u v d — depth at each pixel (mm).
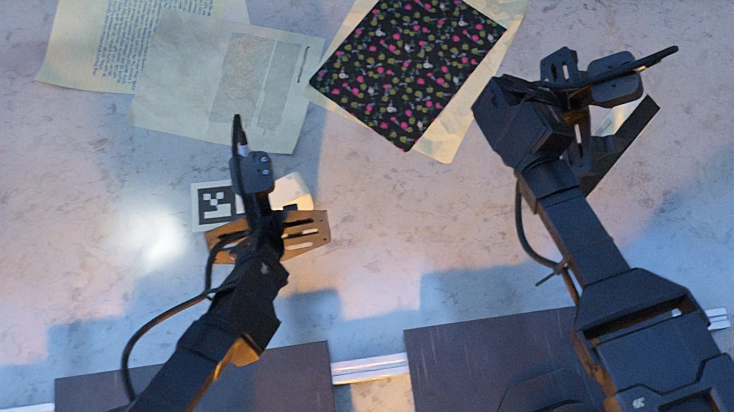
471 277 1028
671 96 1113
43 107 1112
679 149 1086
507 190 1068
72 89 1121
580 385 938
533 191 644
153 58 1135
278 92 1117
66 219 1057
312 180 1074
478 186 1070
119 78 1125
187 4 1165
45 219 1057
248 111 1108
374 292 1022
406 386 983
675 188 1067
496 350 961
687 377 527
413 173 1076
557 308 978
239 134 785
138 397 581
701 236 1045
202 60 1134
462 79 1120
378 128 1095
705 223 1051
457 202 1062
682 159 1081
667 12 1158
